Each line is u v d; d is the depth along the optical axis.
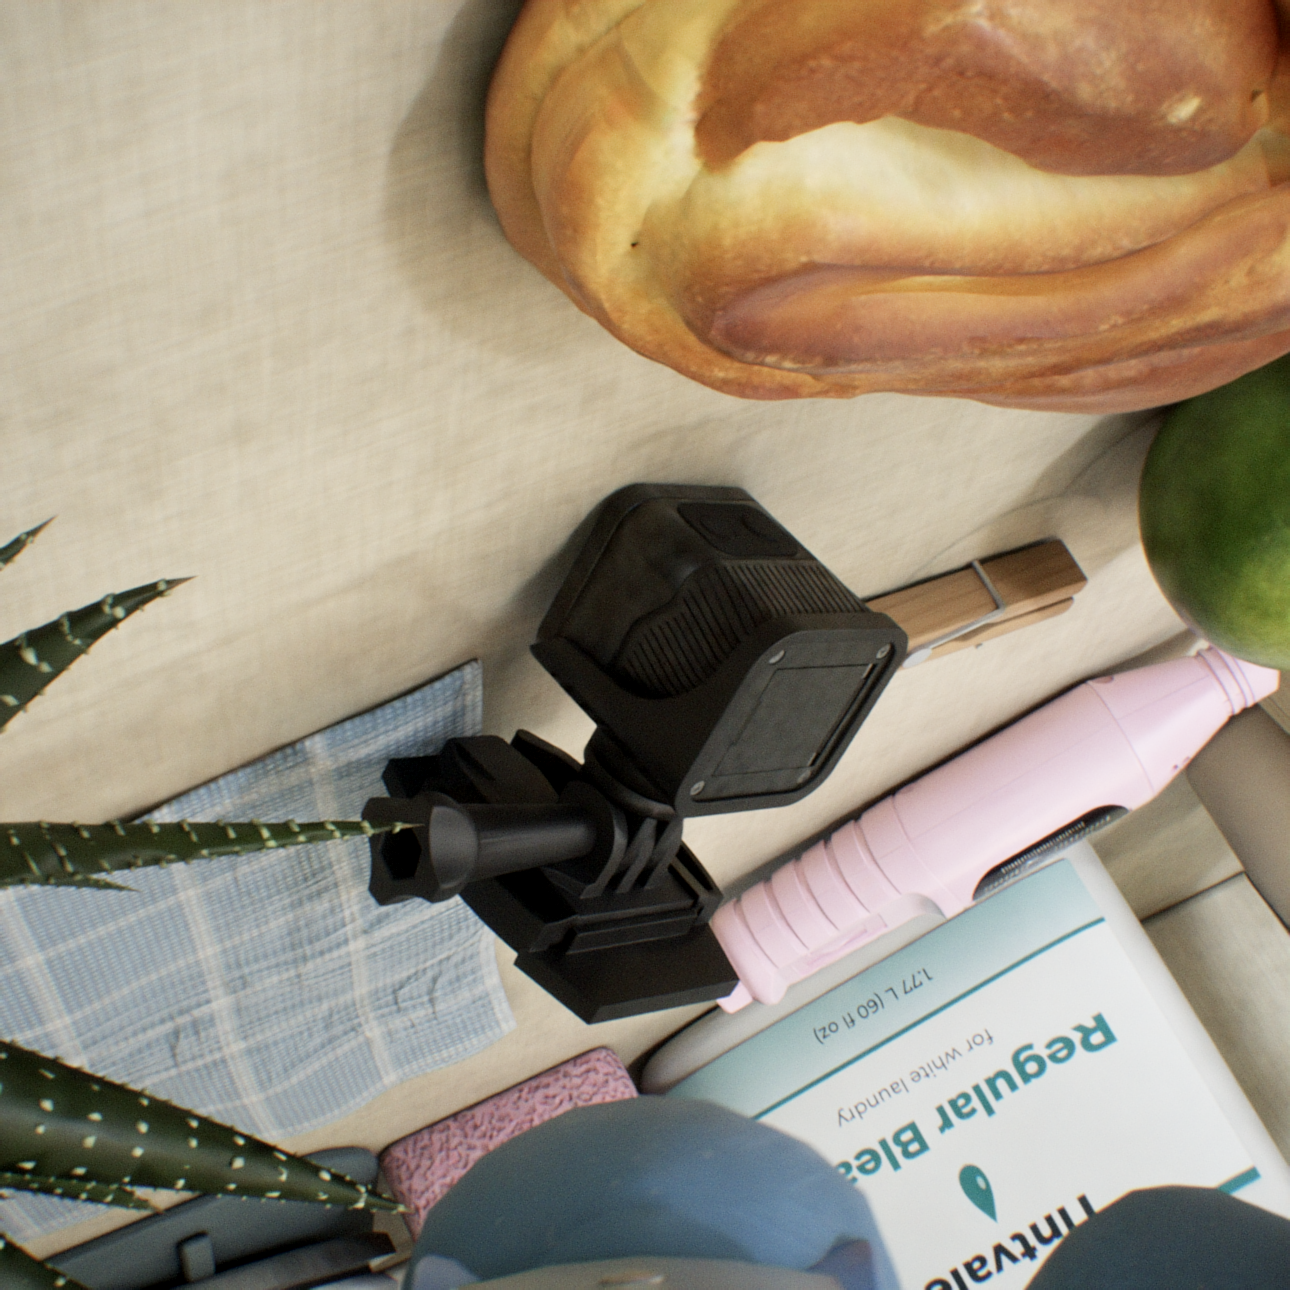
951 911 0.512
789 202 0.223
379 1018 0.485
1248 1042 0.751
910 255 0.229
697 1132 0.092
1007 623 0.430
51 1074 0.222
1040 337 0.257
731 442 0.343
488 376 0.297
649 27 0.217
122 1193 0.253
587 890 0.353
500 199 0.249
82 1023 0.409
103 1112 0.224
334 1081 0.497
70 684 0.312
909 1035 0.583
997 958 0.583
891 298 0.250
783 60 0.209
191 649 0.320
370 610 0.335
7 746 0.318
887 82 0.208
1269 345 0.292
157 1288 0.577
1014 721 0.520
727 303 0.231
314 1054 0.482
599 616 0.340
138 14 0.213
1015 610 0.426
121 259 0.242
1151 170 0.228
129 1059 0.438
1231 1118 0.564
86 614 0.189
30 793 0.333
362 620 0.336
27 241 0.232
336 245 0.258
